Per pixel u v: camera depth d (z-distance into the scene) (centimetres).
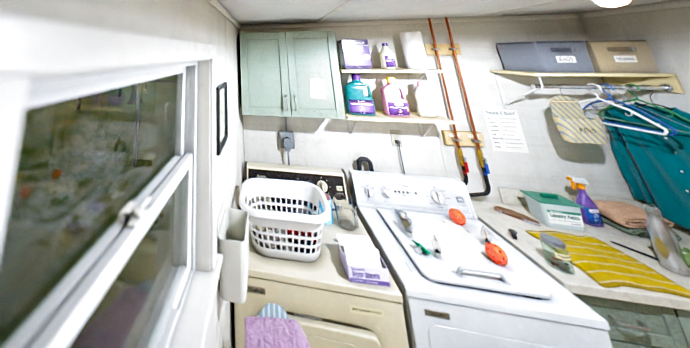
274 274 105.8
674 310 95.7
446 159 166.1
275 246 113.4
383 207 148.8
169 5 59.5
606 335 85.4
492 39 177.3
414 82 181.0
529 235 127.4
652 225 110.2
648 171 135.1
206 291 73.6
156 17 52.0
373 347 92.4
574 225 130.6
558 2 129.1
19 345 30.3
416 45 169.1
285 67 173.0
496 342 90.3
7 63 20.6
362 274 101.3
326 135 184.7
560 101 143.1
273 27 211.9
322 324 97.8
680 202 125.9
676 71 131.1
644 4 140.4
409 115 161.3
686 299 94.1
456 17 185.0
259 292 105.5
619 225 130.1
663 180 130.8
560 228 132.1
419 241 119.9
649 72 135.0
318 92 165.4
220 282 88.2
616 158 146.8
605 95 157.2
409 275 104.1
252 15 162.1
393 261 111.1
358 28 198.2
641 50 137.7
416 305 97.3
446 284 100.5
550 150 156.4
